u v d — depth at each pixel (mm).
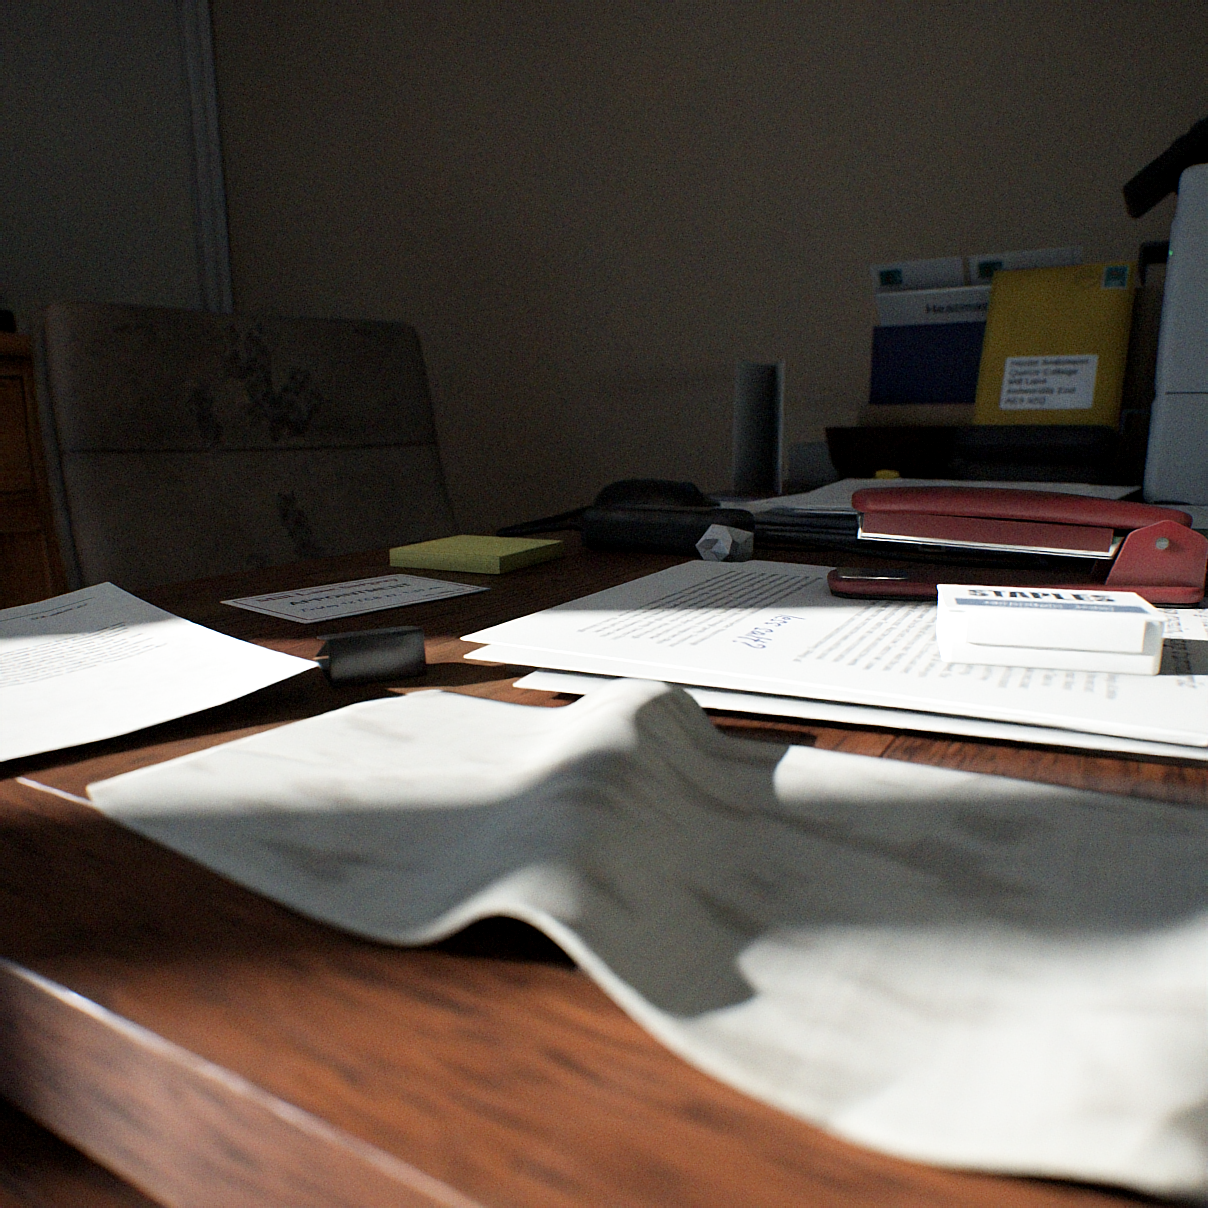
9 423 1263
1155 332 1255
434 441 1281
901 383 1218
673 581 449
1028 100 1283
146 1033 135
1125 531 404
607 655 310
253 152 2030
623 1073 126
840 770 229
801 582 445
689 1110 119
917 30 1337
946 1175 109
